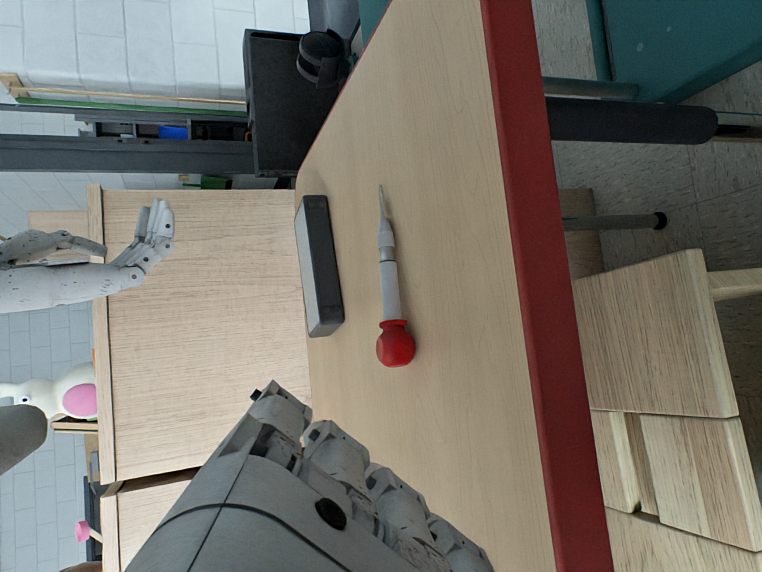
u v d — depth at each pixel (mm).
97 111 2640
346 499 91
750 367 779
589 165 1058
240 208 808
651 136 410
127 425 716
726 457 417
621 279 505
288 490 78
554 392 250
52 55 2315
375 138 431
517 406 263
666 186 893
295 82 2304
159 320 747
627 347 504
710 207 821
